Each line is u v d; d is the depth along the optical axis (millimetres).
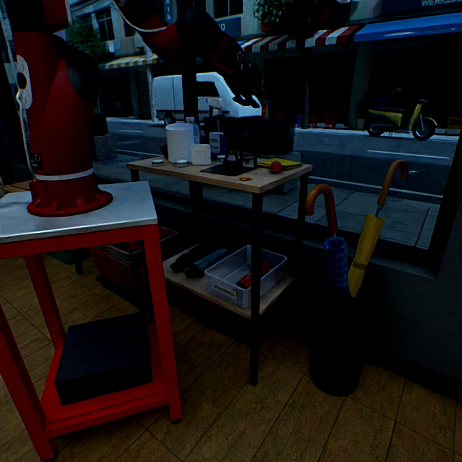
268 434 968
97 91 732
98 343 1002
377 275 1023
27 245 641
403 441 942
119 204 801
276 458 901
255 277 939
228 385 1139
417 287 1026
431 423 994
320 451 918
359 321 924
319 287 967
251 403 1069
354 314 913
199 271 1250
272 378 1166
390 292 1088
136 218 705
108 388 931
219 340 1356
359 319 920
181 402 1074
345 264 851
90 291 1707
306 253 1247
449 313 991
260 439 953
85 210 740
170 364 894
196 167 1041
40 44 635
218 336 1379
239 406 1059
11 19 612
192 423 1003
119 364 921
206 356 1270
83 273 1881
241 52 819
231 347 1317
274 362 1239
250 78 925
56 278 1832
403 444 934
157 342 1143
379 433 966
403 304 1074
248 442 945
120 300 1629
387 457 900
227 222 1455
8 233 629
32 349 1305
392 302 1096
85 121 714
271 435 965
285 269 1340
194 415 1029
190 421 1009
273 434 967
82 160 739
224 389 1123
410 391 1105
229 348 1311
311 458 900
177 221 1674
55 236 652
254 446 934
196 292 1166
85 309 1558
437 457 898
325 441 945
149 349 1074
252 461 894
